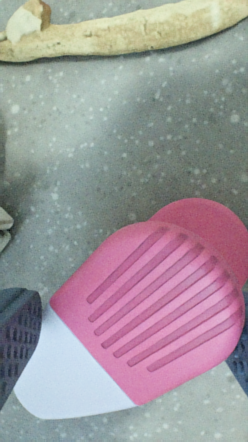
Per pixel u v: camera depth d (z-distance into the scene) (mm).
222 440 118
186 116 120
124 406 92
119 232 75
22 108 136
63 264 132
